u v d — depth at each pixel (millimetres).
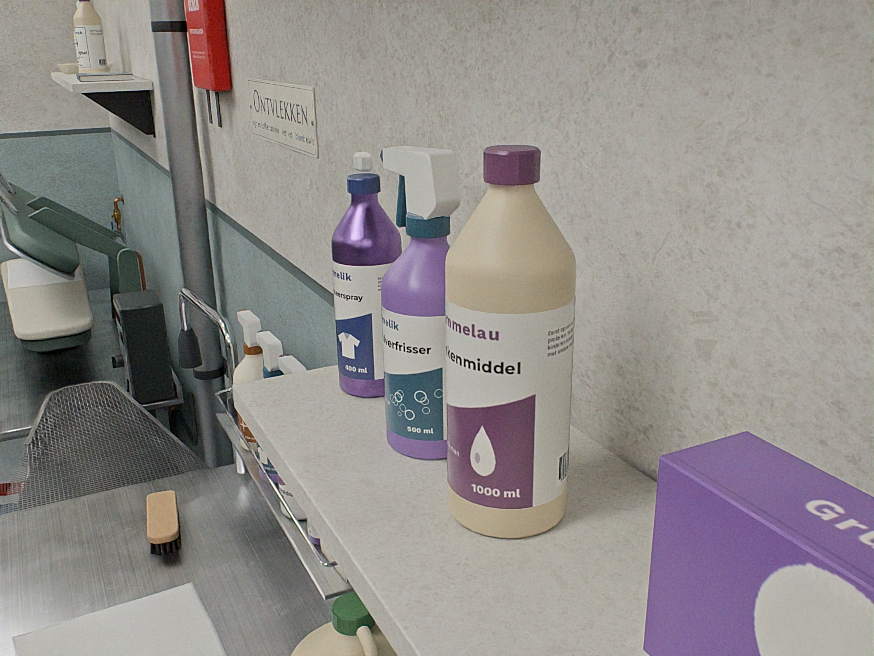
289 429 723
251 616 1257
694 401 583
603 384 677
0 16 3368
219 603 1287
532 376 520
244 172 1634
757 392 529
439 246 631
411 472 649
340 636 846
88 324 2592
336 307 767
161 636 1217
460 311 520
